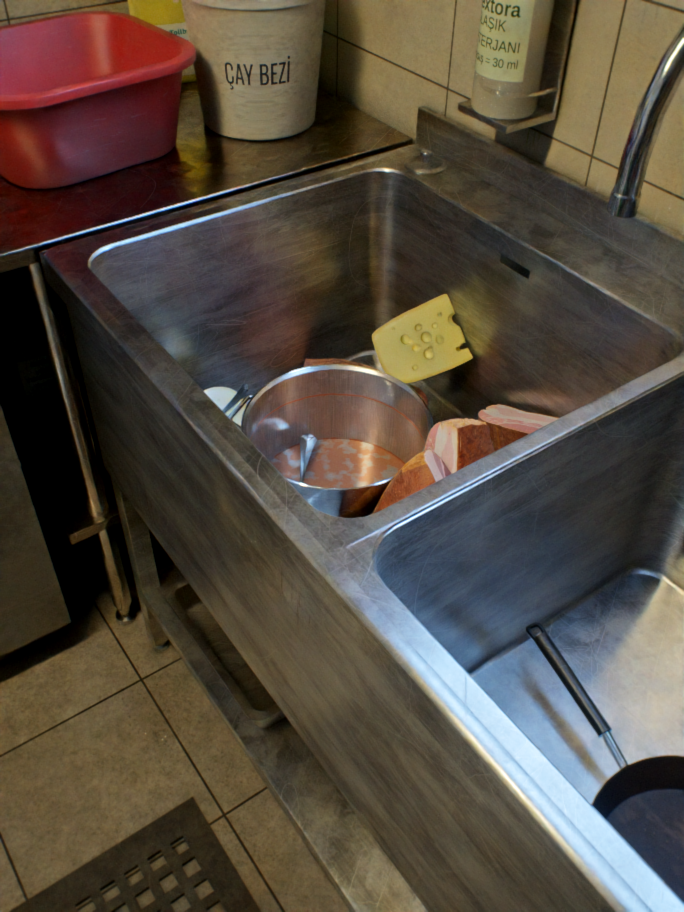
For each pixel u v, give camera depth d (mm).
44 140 1213
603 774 974
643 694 1052
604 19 1063
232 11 1270
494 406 1335
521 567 993
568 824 585
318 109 1529
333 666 830
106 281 1178
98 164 1294
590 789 961
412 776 769
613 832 582
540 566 1023
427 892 858
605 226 1165
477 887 743
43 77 1426
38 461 1675
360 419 1348
